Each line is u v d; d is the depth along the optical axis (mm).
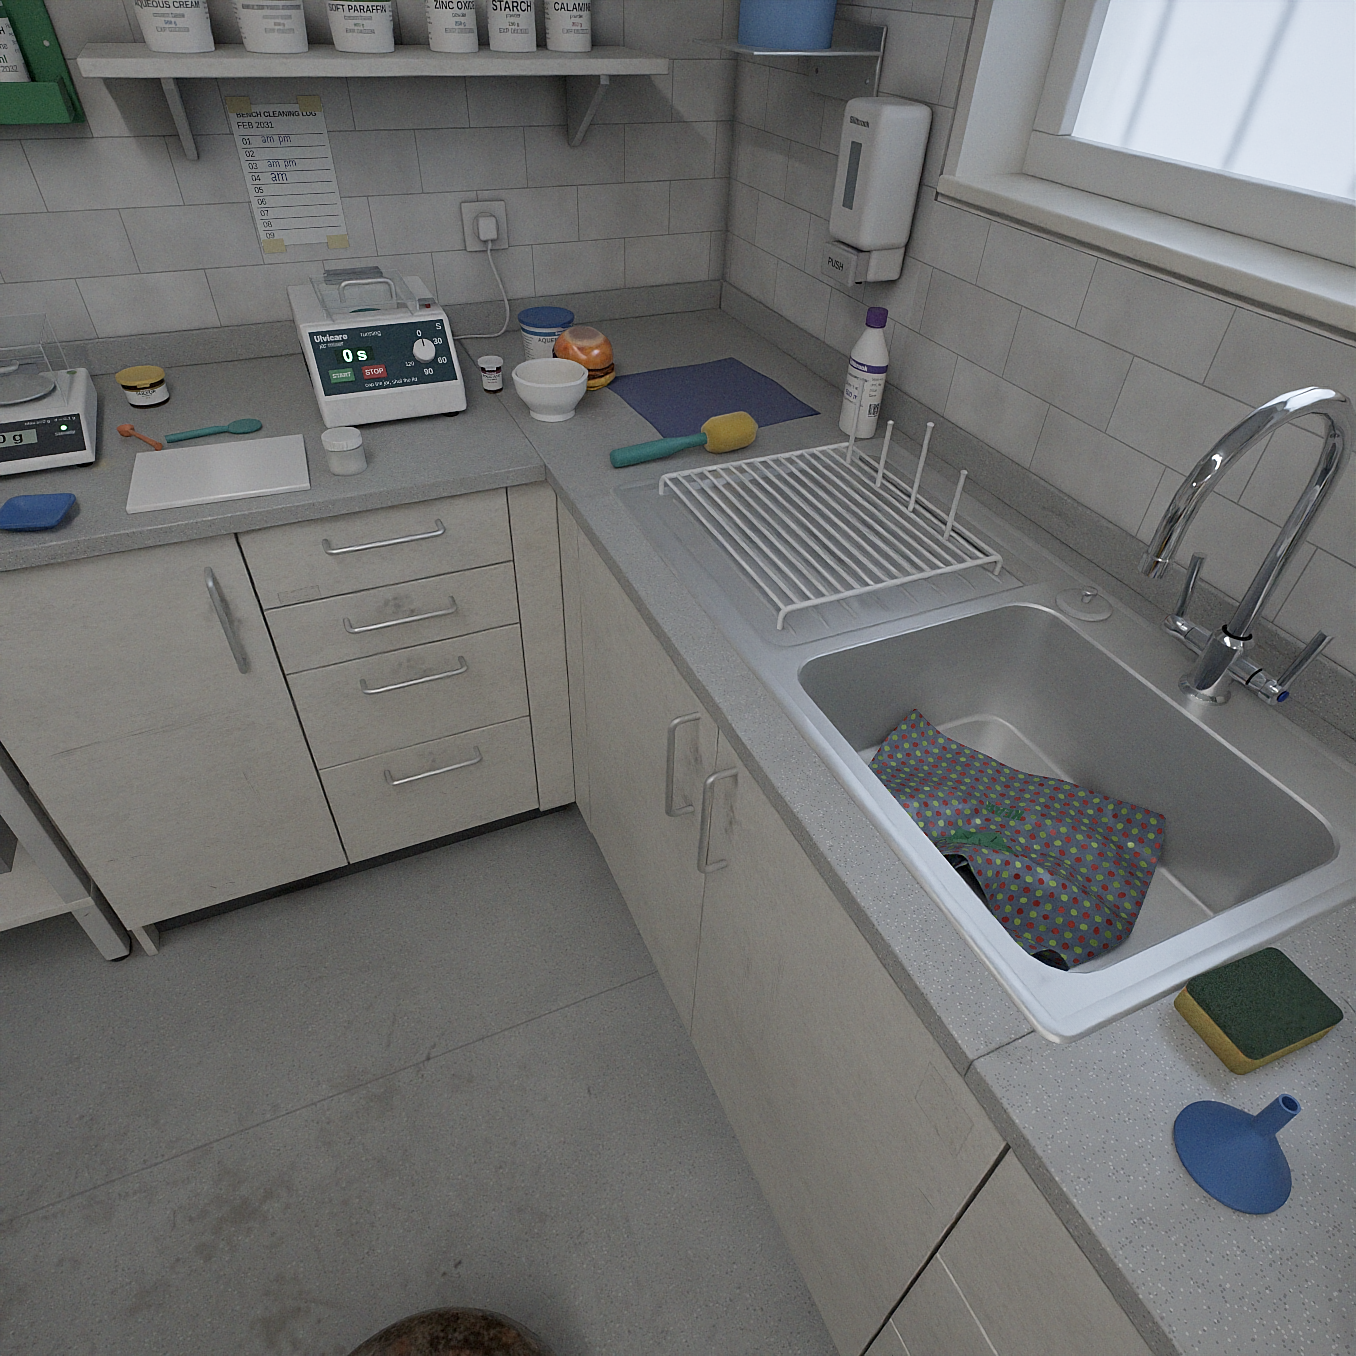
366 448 1360
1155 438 1047
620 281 1833
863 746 1129
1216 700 944
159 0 1178
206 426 1400
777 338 1763
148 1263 1299
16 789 1367
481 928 1759
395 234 1606
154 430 1383
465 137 1558
